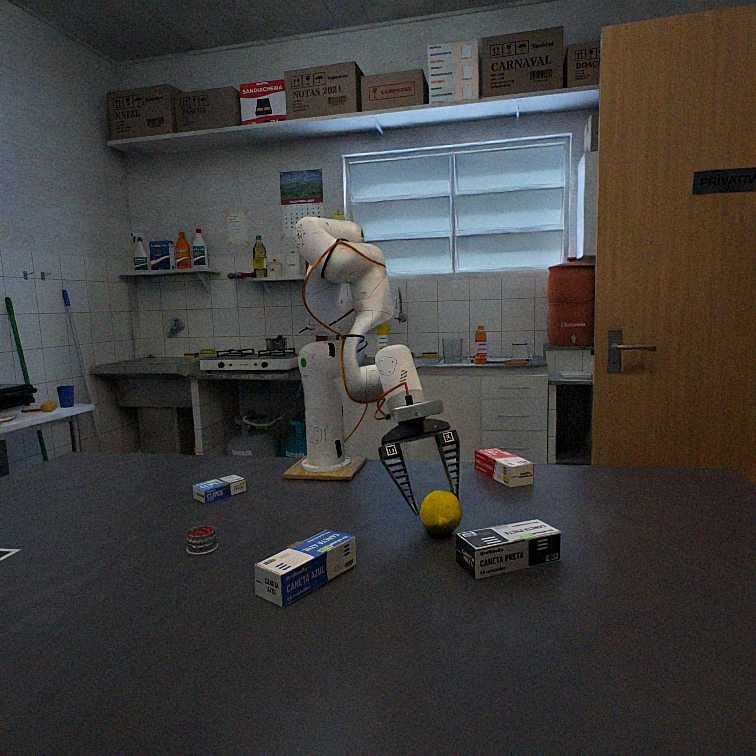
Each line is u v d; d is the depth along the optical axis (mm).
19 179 3037
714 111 1693
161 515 1115
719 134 1698
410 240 3519
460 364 3127
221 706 571
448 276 3539
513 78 2991
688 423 1834
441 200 3449
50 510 1164
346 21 3328
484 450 1347
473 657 637
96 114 3609
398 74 3121
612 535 954
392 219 3588
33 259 3117
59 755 514
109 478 1377
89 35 3398
